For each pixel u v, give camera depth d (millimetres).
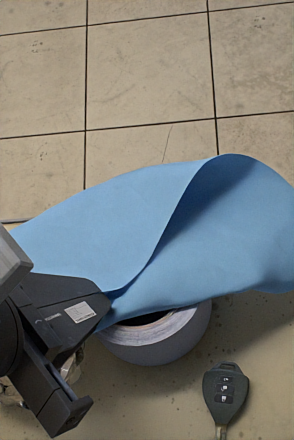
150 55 1792
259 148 1641
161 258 507
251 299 581
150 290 496
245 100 1698
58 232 543
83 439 556
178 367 567
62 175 1690
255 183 545
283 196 543
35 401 408
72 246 534
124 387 568
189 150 1666
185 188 503
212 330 575
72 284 484
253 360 561
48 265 535
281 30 1763
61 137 1734
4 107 1795
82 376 576
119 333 505
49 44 1854
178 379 564
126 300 498
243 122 1675
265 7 1798
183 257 506
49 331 424
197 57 1768
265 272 511
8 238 367
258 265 511
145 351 518
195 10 1828
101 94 1766
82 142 1719
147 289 496
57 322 445
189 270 499
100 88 1774
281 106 1676
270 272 513
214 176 547
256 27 1778
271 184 544
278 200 542
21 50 1860
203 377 549
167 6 1846
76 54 1828
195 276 498
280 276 520
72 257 531
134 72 1778
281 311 573
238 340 569
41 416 406
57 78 1806
